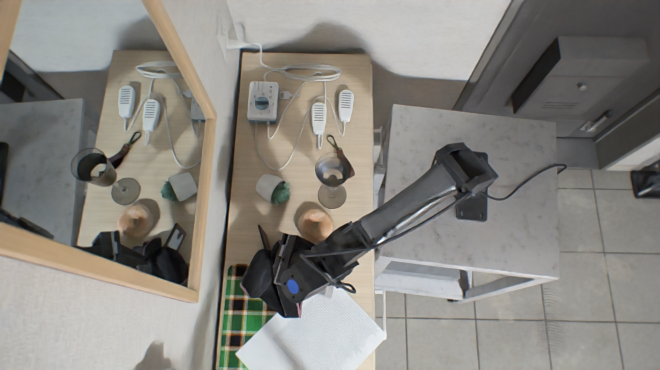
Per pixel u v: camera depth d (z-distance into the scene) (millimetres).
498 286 1460
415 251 1158
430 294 1845
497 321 2015
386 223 792
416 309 2028
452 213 1188
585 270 2083
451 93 1574
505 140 1251
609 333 2002
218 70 1091
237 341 1079
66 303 476
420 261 1152
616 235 2133
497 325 2010
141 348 670
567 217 2157
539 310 2030
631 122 1998
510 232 1174
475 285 2061
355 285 1123
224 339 1081
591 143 2267
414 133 1256
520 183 1214
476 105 1974
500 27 1226
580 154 2249
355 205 1184
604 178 2216
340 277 862
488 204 1196
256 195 1191
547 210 1192
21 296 406
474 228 1177
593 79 1605
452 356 1970
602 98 1728
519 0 1128
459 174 774
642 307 2036
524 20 1445
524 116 2063
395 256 1154
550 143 1249
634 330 2007
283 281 820
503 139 1252
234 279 1122
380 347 1980
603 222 2151
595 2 1366
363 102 1273
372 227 794
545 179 1218
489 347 1982
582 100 1745
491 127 1262
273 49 1352
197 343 957
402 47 1331
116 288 587
